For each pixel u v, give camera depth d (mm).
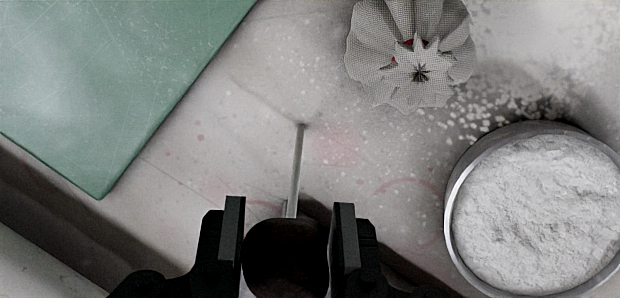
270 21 375
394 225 409
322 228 269
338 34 376
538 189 379
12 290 365
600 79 379
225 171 402
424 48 311
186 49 370
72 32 369
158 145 398
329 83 384
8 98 381
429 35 333
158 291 224
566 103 384
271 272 253
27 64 375
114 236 417
